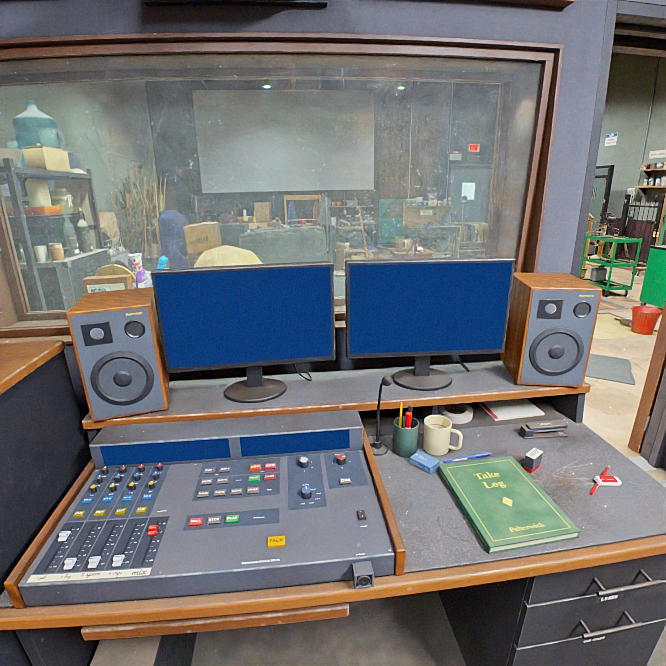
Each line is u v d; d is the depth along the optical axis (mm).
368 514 897
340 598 784
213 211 10658
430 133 10623
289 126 10169
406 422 1164
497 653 1060
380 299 1224
